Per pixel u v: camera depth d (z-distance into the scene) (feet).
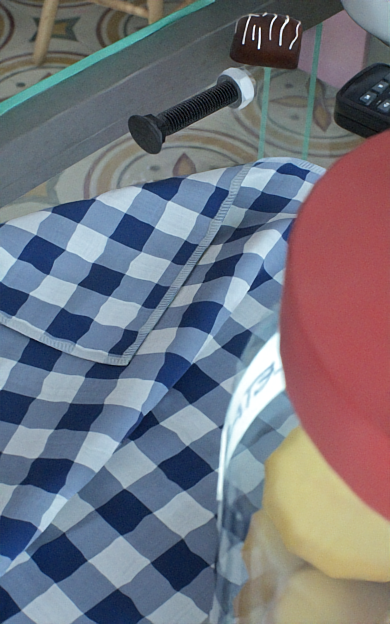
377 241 0.658
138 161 6.846
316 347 0.597
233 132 7.089
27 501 1.217
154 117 1.694
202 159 6.879
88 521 1.240
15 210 6.493
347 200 0.683
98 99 1.869
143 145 1.710
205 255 1.544
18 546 1.182
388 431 0.558
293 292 0.627
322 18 2.279
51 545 1.215
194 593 1.178
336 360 0.590
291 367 0.640
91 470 1.261
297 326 0.614
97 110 1.883
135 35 1.972
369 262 0.645
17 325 1.432
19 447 1.297
